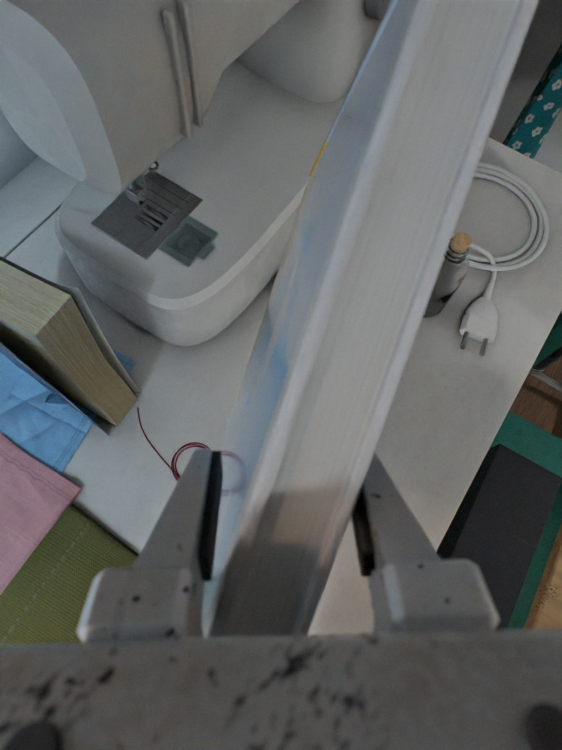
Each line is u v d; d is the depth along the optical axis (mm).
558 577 424
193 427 447
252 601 102
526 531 921
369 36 462
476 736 56
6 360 460
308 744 55
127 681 61
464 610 77
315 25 424
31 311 283
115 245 409
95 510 417
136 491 425
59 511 406
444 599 78
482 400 472
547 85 618
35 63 241
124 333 477
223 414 453
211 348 476
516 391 477
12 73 257
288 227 451
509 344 495
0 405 444
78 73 241
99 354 351
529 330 502
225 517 135
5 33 239
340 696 59
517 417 1126
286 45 450
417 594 79
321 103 479
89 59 242
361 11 425
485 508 933
